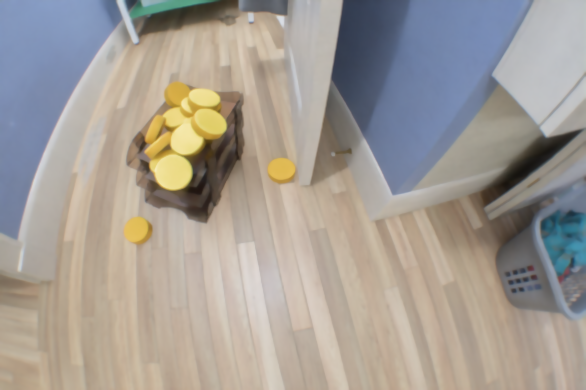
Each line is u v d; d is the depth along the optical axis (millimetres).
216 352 565
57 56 849
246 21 1721
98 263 702
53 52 817
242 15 1802
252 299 663
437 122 434
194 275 701
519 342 487
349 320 619
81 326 564
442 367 497
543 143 627
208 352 563
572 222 527
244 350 571
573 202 612
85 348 521
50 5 738
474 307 598
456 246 731
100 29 1230
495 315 567
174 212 827
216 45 1495
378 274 698
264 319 628
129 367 509
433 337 561
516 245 576
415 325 592
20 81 631
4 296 564
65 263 687
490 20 250
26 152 665
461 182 697
